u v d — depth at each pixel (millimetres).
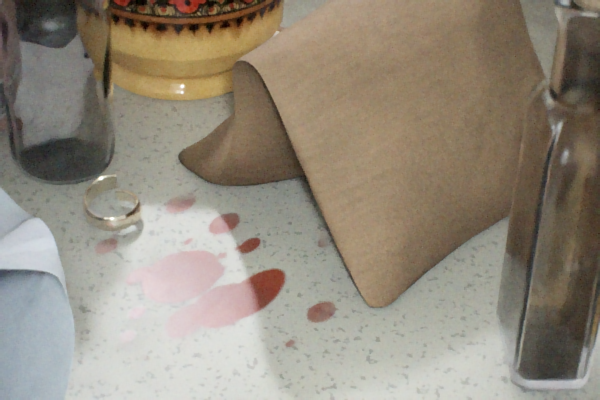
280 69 488
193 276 514
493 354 487
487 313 505
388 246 499
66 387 426
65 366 426
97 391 465
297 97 489
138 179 565
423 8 525
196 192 559
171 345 484
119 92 618
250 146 526
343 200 496
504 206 541
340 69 496
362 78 498
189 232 537
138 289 508
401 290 506
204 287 509
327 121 492
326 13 515
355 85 497
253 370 476
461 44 525
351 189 496
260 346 486
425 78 511
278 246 532
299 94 489
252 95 508
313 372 476
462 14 531
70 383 467
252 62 488
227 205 553
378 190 497
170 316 497
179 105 612
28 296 445
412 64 510
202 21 584
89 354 479
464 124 516
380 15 517
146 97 616
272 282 513
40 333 437
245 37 599
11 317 450
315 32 503
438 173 507
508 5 552
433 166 506
